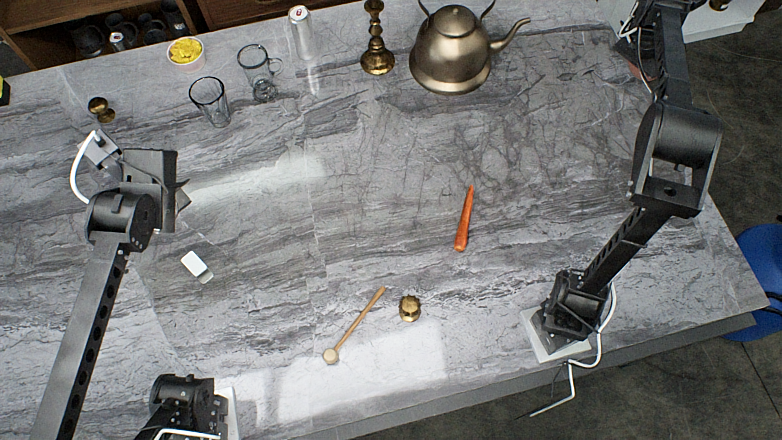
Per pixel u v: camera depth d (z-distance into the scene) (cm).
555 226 123.3
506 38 133.7
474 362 110.8
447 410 107.2
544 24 149.5
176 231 125.1
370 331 114.1
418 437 177.9
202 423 92.9
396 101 139.4
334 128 136.3
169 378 92.6
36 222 127.1
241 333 114.5
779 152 220.9
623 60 143.5
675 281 117.0
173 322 115.9
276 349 112.9
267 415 107.3
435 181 129.1
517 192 127.3
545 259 120.0
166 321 116.0
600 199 126.0
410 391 108.7
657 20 90.1
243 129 136.9
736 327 112.6
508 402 181.9
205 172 131.8
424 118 136.9
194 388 90.7
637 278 117.5
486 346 112.1
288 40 149.3
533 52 145.3
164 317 116.4
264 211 126.8
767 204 210.8
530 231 122.9
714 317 113.4
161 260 122.1
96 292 64.5
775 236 162.5
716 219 123.0
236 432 104.8
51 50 172.8
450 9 128.8
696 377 183.6
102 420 107.6
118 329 115.5
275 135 135.8
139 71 146.0
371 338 113.4
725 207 210.7
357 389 109.1
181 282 119.8
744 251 165.1
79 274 121.2
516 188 127.7
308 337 113.8
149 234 72.1
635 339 111.9
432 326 114.2
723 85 236.2
